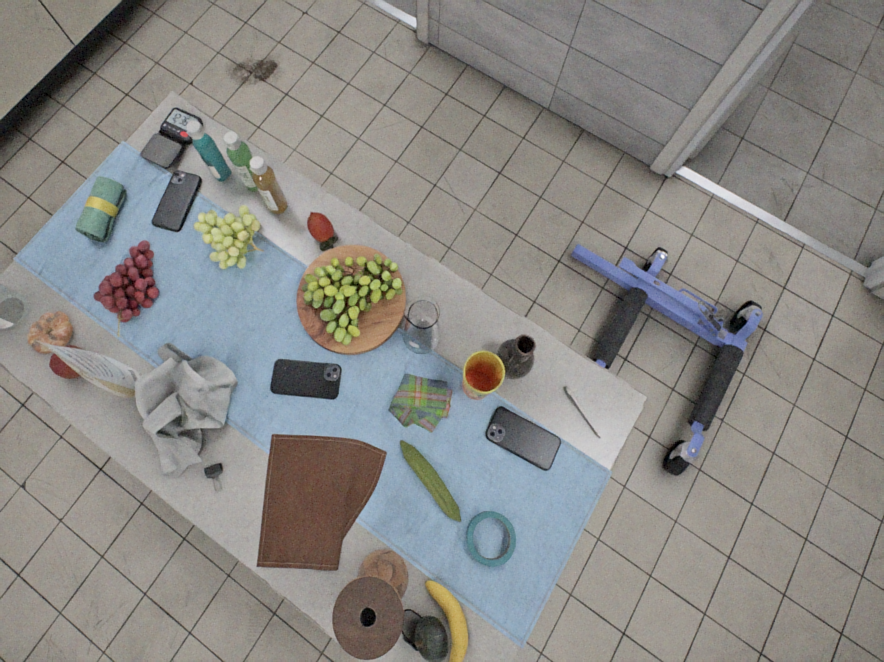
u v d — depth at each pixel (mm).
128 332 1116
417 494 1021
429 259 1164
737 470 1807
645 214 2090
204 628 1671
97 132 2206
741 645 1654
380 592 689
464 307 1132
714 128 1973
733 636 1662
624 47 1787
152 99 2253
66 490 1793
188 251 1170
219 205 1204
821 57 2309
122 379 1013
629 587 1703
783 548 1735
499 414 1052
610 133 2134
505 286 2003
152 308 1132
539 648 1653
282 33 2354
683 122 1874
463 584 975
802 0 1376
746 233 2065
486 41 2129
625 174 2143
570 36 1877
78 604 1691
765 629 1667
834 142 2184
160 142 1230
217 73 2292
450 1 2072
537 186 2128
